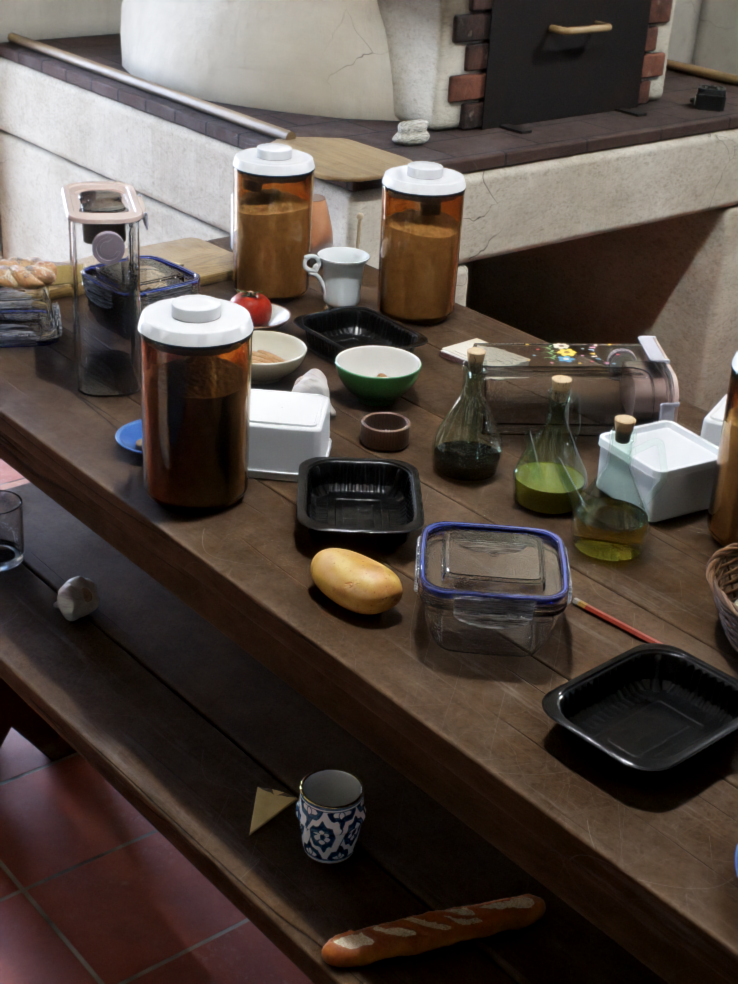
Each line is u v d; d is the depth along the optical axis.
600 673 1.392
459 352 2.198
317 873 1.631
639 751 1.339
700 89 3.449
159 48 3.356
